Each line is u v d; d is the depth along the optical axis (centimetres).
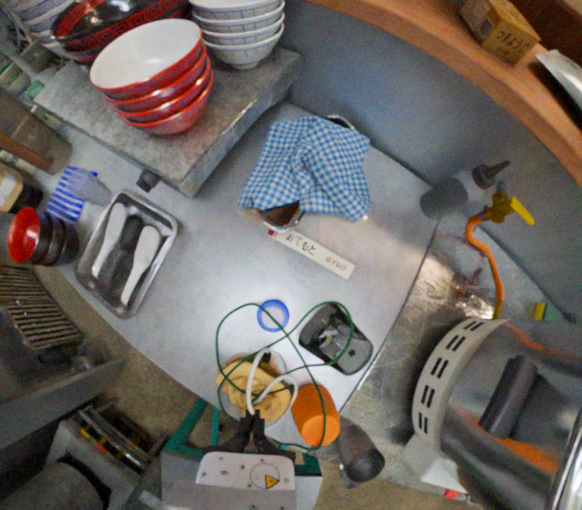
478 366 20.6
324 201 35.8
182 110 19.3
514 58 14.3
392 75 24.5
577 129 13.9
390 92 27.4
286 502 9.5
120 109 18.0
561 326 14.9
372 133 37.7
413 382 32.9
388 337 34.2
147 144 25.1
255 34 19.3
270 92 28.3
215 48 21.1
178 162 24.6
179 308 34.7
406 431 31.3
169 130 21.2
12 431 39.6
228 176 38.2
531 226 27.6
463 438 17.1
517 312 34.6
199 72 16.8
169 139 25.2
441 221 37.4
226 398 32.5
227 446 19.8
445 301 35.1
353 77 28.6
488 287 35.5
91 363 95.9
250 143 39.3
